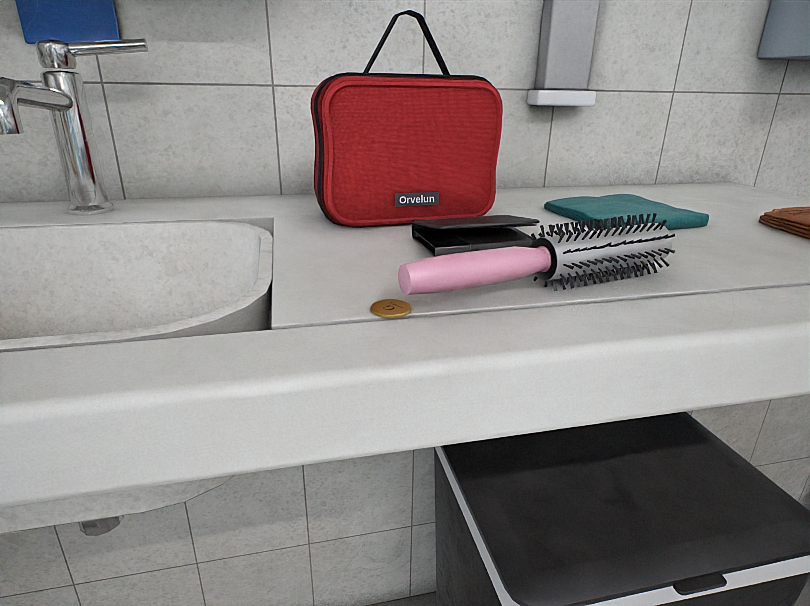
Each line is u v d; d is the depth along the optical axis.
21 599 0.875
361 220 0.548
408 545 1.036
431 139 0.538
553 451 0.712
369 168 0.528
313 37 0.653
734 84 0.812
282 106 0.676
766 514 0.612
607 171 0.819
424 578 1.084
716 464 0.693
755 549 0.570
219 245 0.575
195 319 0.336
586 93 0.724
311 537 0.970
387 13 0.662
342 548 0.998
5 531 0.355
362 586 1.051
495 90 0.542
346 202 0.536
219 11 0.620
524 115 0.754
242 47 0.640
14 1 0.573
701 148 0.842
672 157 0.836
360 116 0.509
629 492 0.642
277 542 0.955
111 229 0.552
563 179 0.807
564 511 0.611
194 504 0.881
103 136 0.642
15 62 0.594
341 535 0.985
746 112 0.836
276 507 0.924
